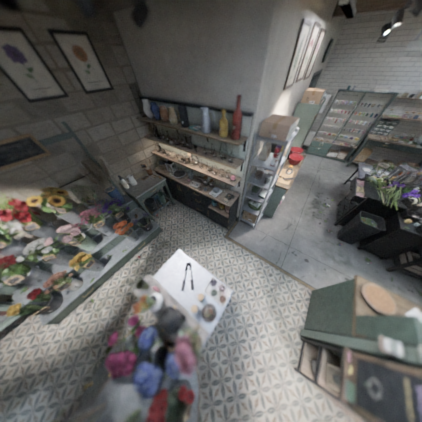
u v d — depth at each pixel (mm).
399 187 2279
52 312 1800
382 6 1815
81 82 1616
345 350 1025
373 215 2237
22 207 1475
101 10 1421
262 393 1460
